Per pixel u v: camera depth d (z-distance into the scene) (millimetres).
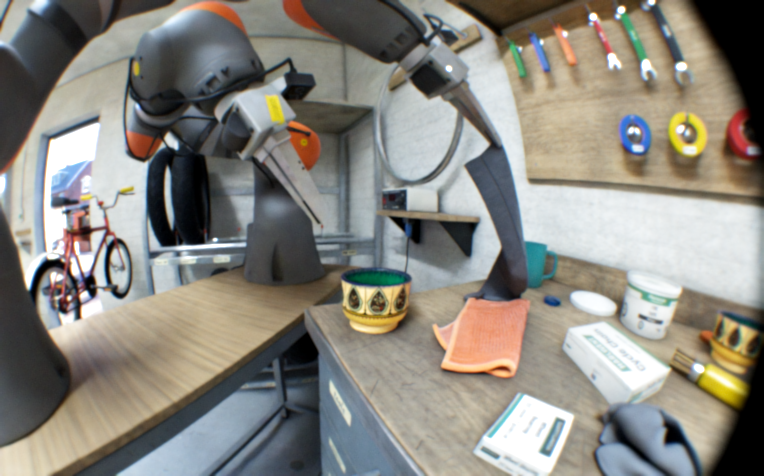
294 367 1424
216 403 265
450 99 277
